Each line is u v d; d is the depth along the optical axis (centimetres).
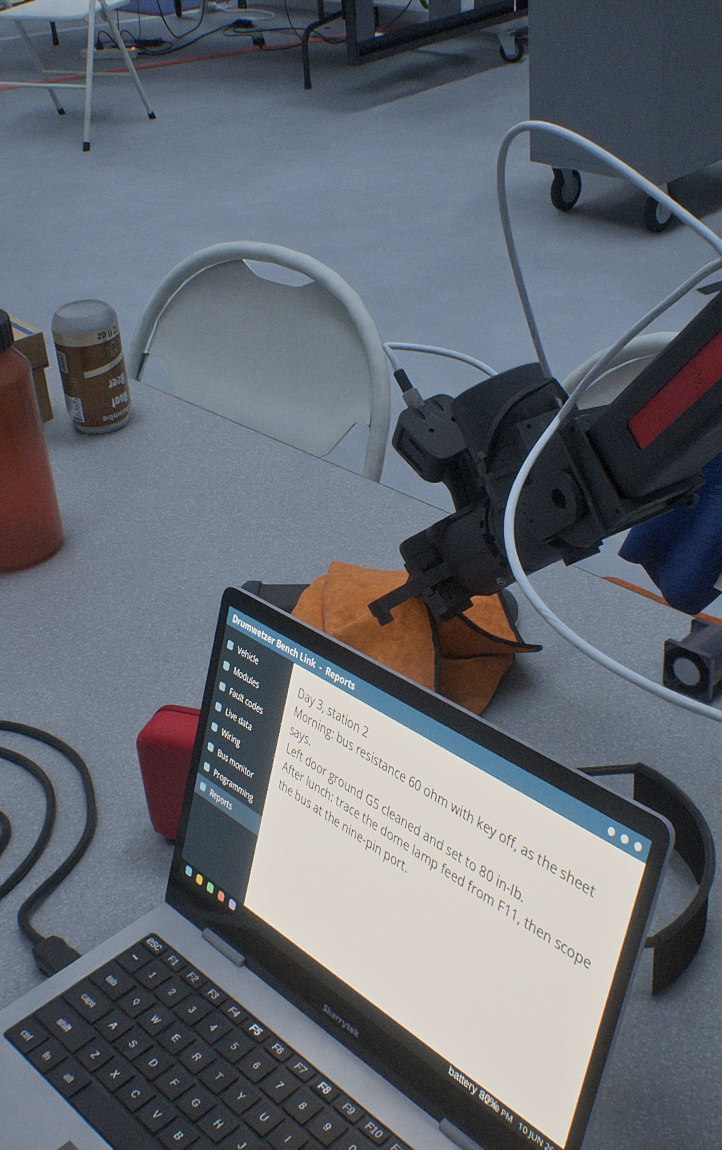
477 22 580.3
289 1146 71.5
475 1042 70.0
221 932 83.2
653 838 62.3
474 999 69.9
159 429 146.9
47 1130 73.4
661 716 100.6
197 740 83.9
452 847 70.4
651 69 381.2
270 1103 73.9
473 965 69.8
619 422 76.3
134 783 98.7
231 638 81.2
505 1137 69.0
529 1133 67.9
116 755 101.5
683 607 144.5
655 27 375.3
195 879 84.6
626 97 390.5
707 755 96.6
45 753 102.4
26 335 145.6
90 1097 74.9
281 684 78.5
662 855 62.1
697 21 382.1
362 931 75.0
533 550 88.5
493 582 94.2
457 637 104.6
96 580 122.3
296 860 78.3
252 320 180.8
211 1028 78.2
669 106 385.9
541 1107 67.3
